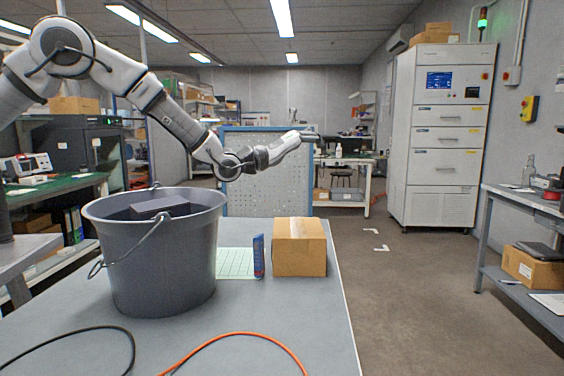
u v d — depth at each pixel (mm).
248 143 2445
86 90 10915
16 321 688
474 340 1826
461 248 3141
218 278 871
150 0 5053
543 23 2507
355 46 8218
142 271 658
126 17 5732
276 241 861
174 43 7843
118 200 820
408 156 3358
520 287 2001
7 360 575
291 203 2520
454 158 3310
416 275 2594
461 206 3406
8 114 598
